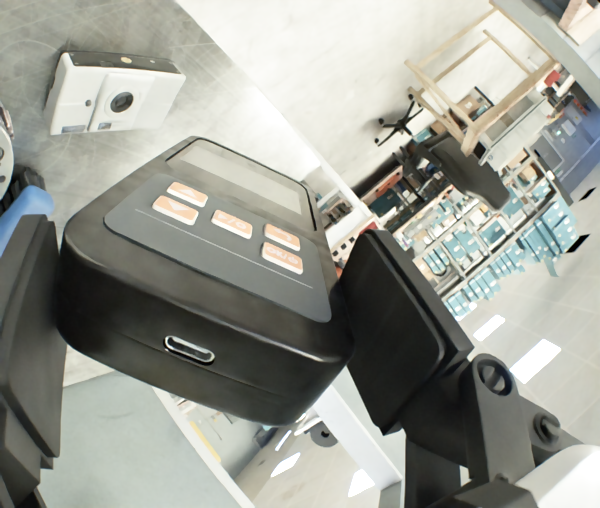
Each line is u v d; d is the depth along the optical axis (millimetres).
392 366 73
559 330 3366
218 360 60
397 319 72
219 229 81
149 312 55
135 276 54
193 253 67
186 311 55
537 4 891
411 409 69
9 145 177
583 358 2491
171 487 686
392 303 74
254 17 1237
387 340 75
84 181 329
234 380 63
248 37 1332
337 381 2049
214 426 9119
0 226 236
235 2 1103
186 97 334
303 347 61
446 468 65
